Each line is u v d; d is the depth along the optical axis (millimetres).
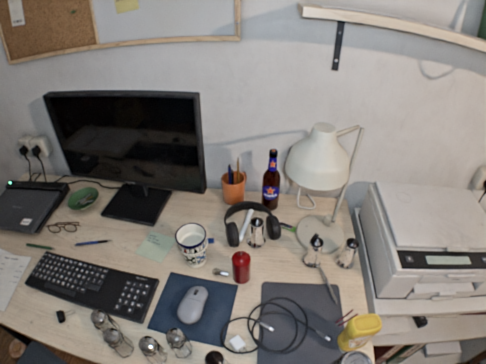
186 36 696
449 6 541
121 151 809
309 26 656
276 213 938
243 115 855
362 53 679
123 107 705
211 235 862
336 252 807
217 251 814
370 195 861
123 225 888
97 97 696
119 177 884
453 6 537
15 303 628
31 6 639
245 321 645
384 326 916
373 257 779
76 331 594
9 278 687
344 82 742
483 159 813
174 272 750
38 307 630
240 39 692
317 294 697
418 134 805
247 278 716
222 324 635
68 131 794
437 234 673
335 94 770
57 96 713
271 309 667
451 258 626
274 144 910
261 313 654
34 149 961
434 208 754
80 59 773
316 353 574
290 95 793
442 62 644
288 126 861
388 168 907
